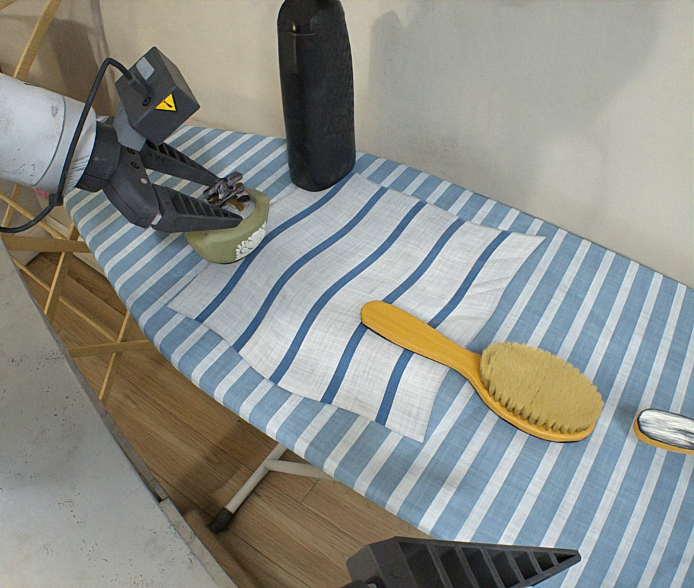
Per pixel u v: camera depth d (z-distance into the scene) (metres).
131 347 1.378
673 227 0.578
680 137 0.508
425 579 0.202
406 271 0.584
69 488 0.399
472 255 0.599
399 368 0.507
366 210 0.647
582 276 0.578
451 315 0.546
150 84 0.401
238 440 1.406
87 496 0.396
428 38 0.610
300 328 0.538
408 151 0.741
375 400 0.486
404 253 0.601
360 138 0.775
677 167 0.531
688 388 0.483
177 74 0.421
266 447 1.394
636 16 0.456
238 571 1.185
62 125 0.372
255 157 0.719
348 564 0.202
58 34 1.043
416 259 0.596
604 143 0.568
